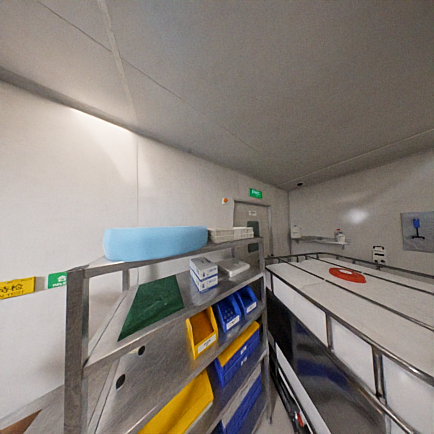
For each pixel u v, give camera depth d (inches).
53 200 20.60
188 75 19.06
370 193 53.96
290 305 28.75
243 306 27.81
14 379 17.51
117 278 25.43
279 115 26.64
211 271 23.45
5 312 17.33
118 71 18.26
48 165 20.46
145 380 16.39
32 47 15.62
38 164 19.81
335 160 47.14
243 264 33.04
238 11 13.47
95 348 12.29
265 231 70.89
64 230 21.19
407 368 11.54
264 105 24.28
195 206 38.60
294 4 13.15
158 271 30.62
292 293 28.69
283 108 25.04
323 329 20.75
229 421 23.08
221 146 36.52
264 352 28.98
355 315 19.08
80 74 18.50
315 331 22.25
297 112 26.05
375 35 15.54
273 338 36.61
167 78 19.36
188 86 20.56
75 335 10.36
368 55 17.40
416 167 44.04
